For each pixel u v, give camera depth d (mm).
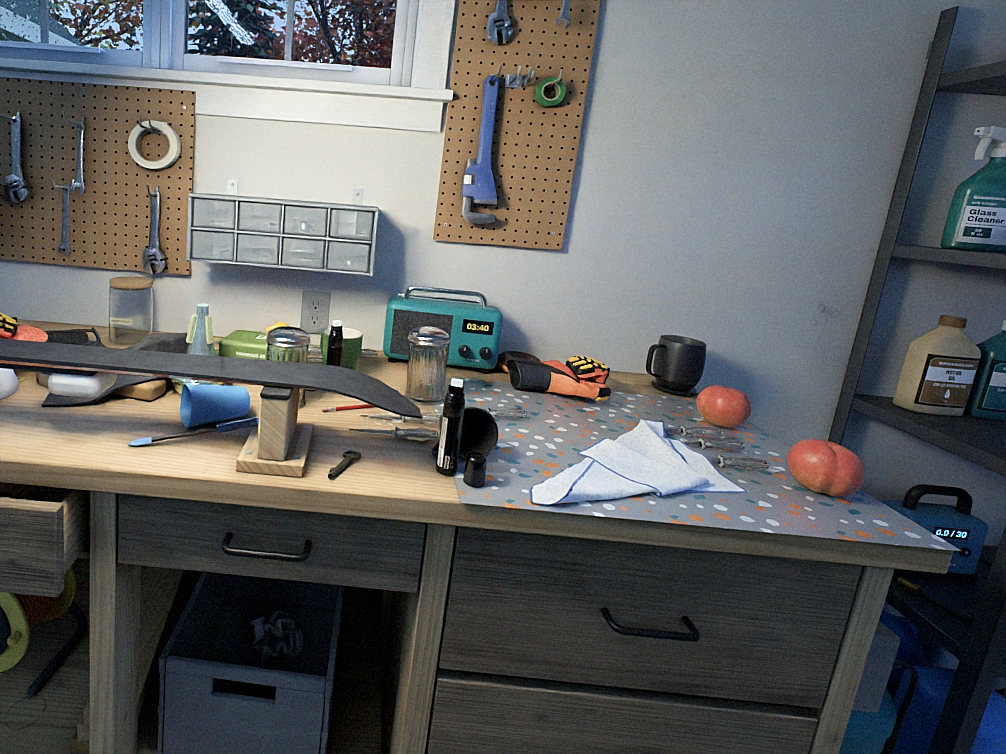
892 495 1293
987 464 946
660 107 1162
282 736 891
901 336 1225
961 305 1206
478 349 1147
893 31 1114
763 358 1249
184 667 884
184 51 1251
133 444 732
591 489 685
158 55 1232
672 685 729
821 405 1262
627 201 1201
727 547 657
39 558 659
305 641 1198
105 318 1307
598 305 1245
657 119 1167
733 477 779
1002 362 1102
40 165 1225
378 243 1244
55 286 1299
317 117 1184
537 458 790
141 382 887
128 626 806
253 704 885
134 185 1224
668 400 1085
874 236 1189
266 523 714
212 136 1218
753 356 1249
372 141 1203
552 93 1146
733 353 1250
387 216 1232
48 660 1113
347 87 1142
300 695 875
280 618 1233
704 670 723
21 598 1036
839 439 1233
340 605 1029
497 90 1125
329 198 1230
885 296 1211
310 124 1203
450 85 1154
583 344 1263
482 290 1252
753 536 653
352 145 1207
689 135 1170
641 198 1198
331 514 707
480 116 1162
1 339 777
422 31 1145
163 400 897
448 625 729
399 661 1053
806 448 752
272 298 1279
